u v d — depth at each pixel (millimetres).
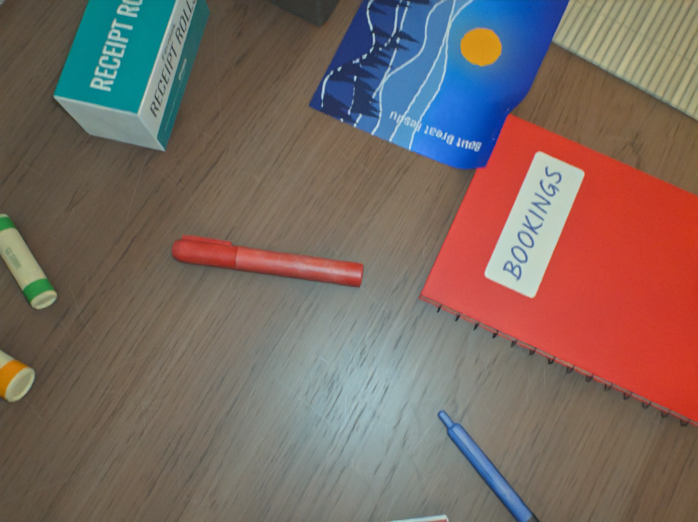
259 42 494
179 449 430
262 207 466
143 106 420
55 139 477
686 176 471
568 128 479
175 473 427
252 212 465
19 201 467
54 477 426
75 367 441
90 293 452
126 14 431
